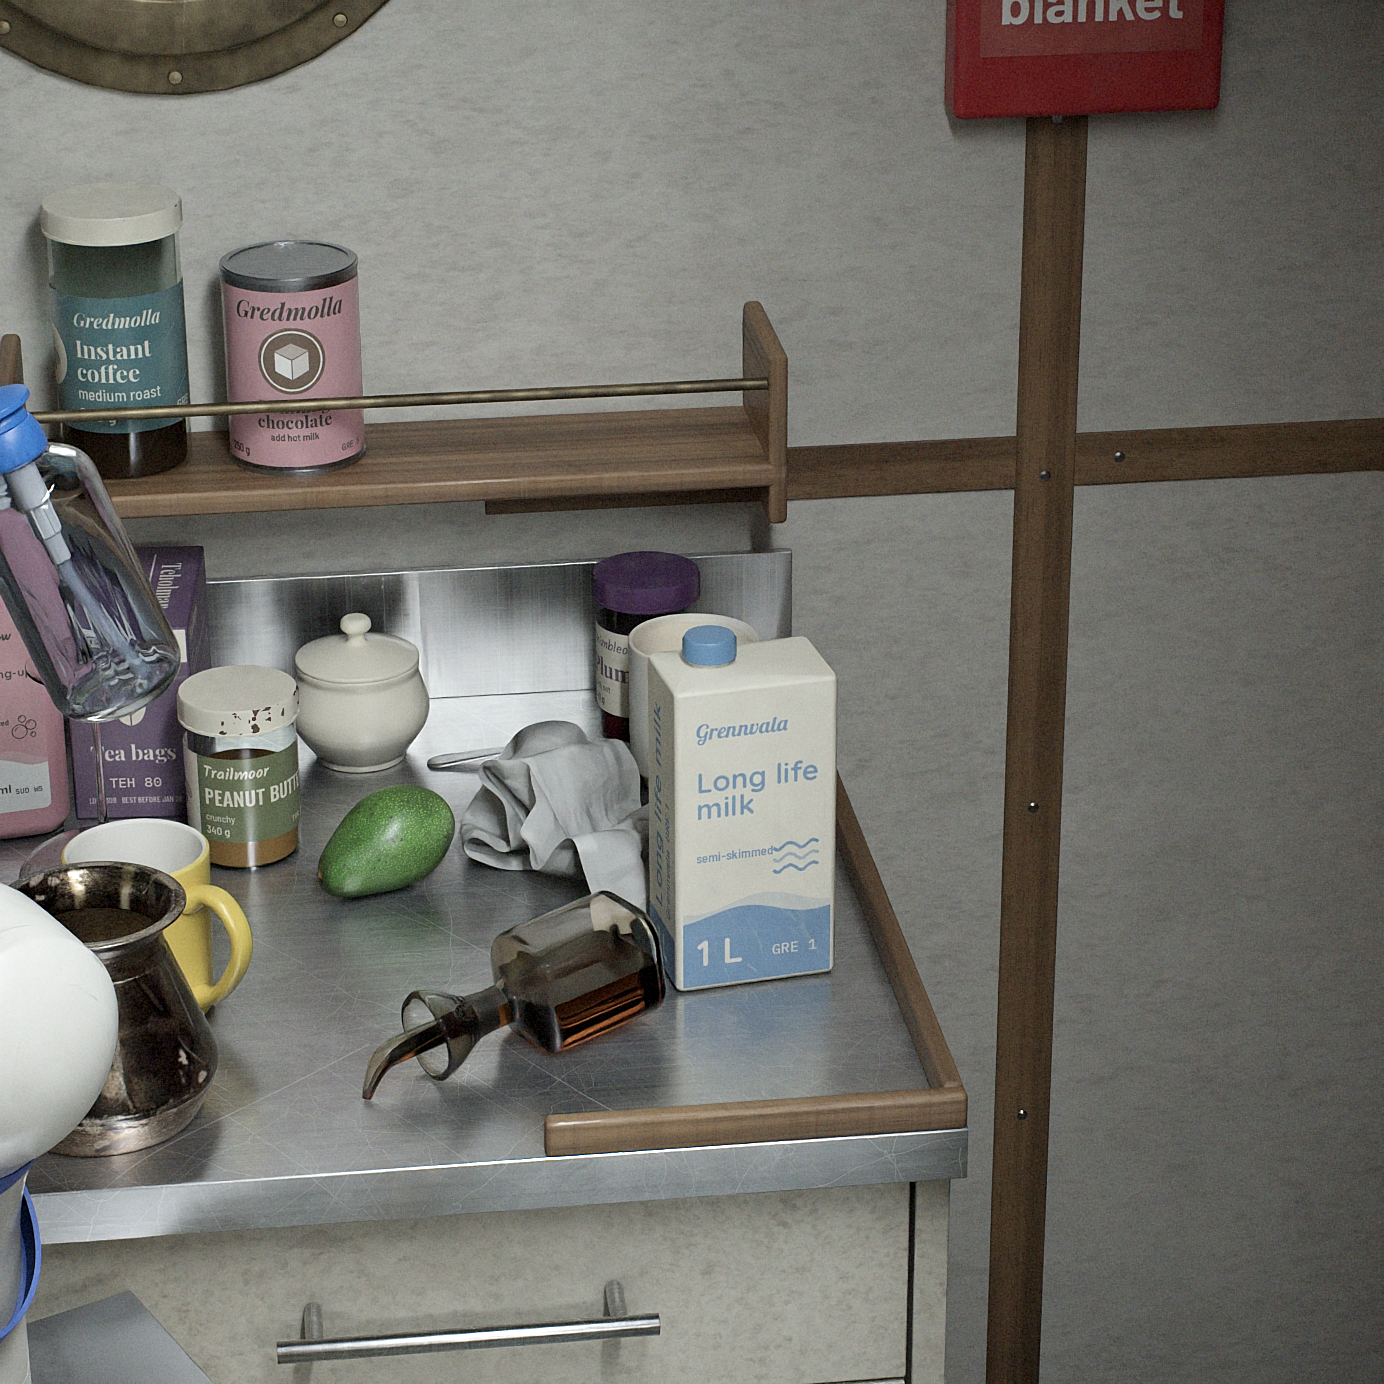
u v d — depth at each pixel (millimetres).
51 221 2178
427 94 2258
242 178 2264
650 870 2052
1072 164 2324
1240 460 2420
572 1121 1861
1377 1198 2666
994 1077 2585
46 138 2239
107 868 1906
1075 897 2537
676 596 2288
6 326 2281
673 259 2320
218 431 2316
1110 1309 2674
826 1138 1882
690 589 2296
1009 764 2485
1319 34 2316
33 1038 1383
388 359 2321
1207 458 2417
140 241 2173
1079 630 2457
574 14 2250
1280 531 2447
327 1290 1926
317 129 2258
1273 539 2449
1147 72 2266
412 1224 1916
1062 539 2425
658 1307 1956
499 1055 1963
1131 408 2399
